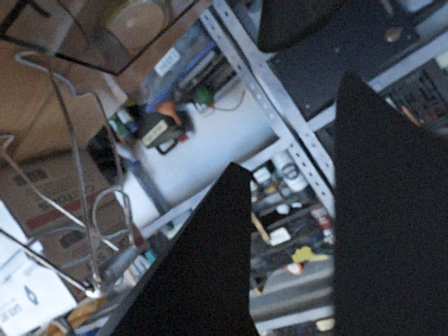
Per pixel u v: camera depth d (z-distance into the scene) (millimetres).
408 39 620
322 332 958
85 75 271
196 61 847
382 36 638
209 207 93
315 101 739
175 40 314
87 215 196
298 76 738
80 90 289
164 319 75
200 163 1404
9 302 398
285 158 821
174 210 1052
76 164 196
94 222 197
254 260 1105
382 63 653
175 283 79
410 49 921
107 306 1873
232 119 1261
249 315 89
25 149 331
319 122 742
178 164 1465
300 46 715
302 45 713
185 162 1442
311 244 960
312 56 710
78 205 387
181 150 1430
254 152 1263
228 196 98
